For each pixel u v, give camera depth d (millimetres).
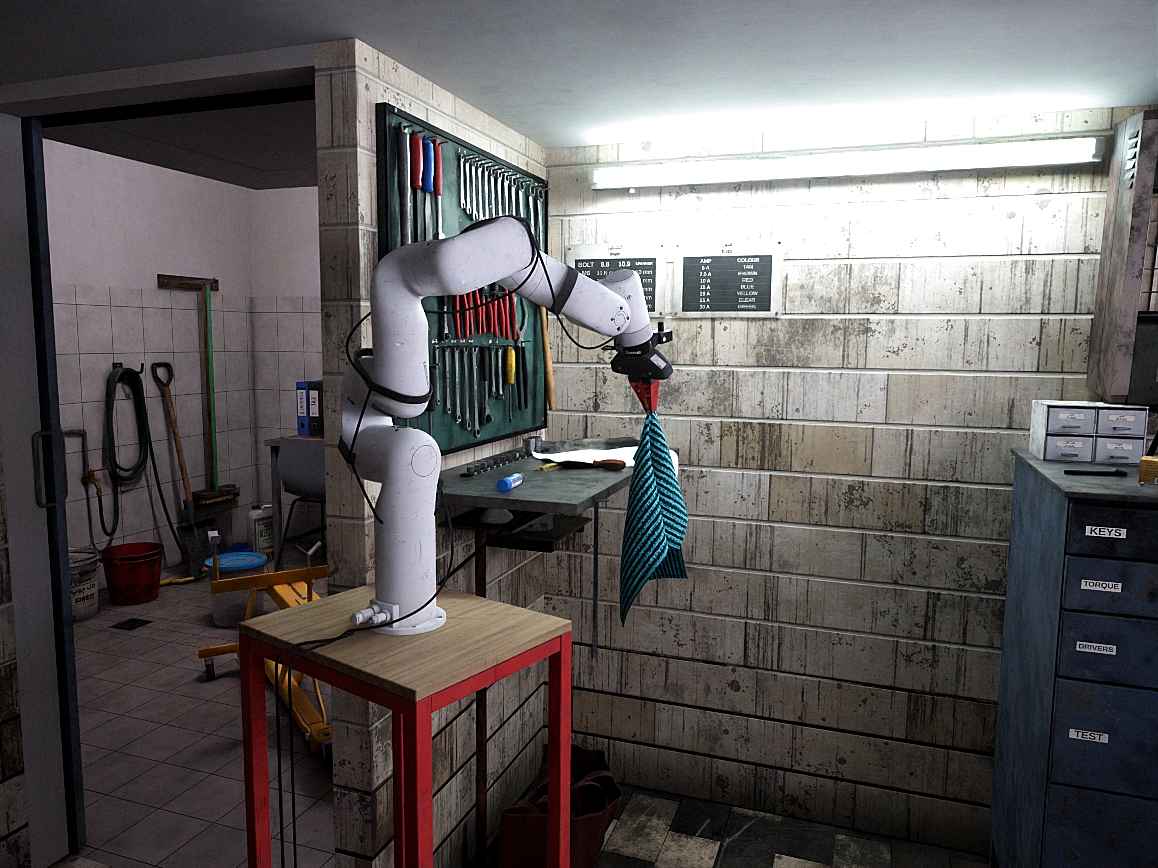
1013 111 1943
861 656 2221
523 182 2149
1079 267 1956
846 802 2276
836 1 1322
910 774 2210
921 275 2073
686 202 2253
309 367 5214
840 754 2268
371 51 1552
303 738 2769
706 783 2409
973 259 2030
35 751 2042
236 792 2438
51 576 2076
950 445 2092
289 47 1551
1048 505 1601
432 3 1346
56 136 2274
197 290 4898
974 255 2029
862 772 2253
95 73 1716
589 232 2355
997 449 2056
